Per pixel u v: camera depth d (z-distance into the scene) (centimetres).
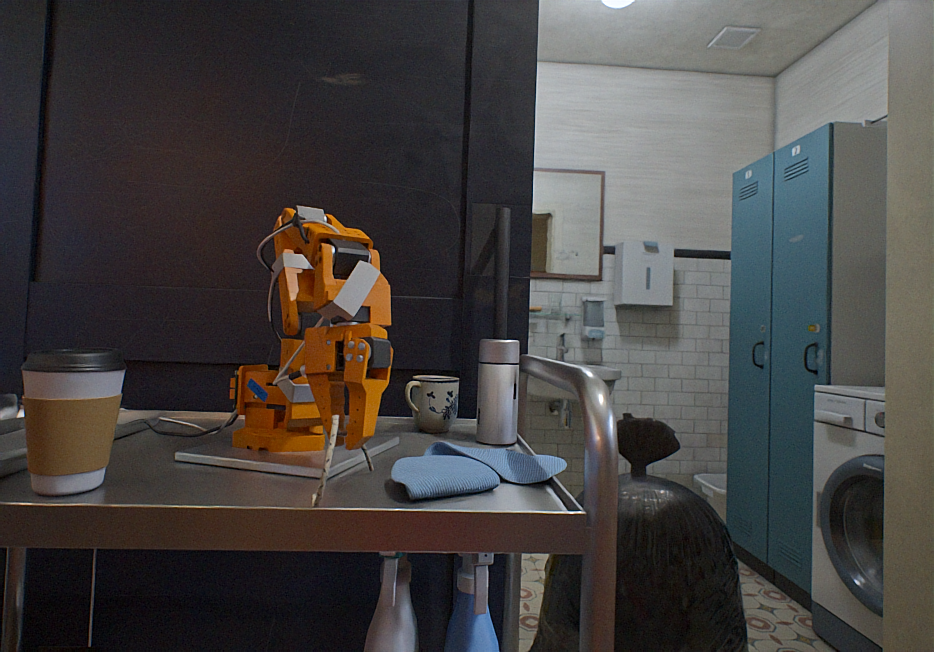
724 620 137.2
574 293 286.9
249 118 86.5
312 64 87.4
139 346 83.4
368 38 88.1
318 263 44.5
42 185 84.3
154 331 83.6
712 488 259.1
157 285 84.8
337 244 44.9
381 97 87.9
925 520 106.6
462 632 56.6
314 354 43.8
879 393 156.0
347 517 36.3
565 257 284.8
